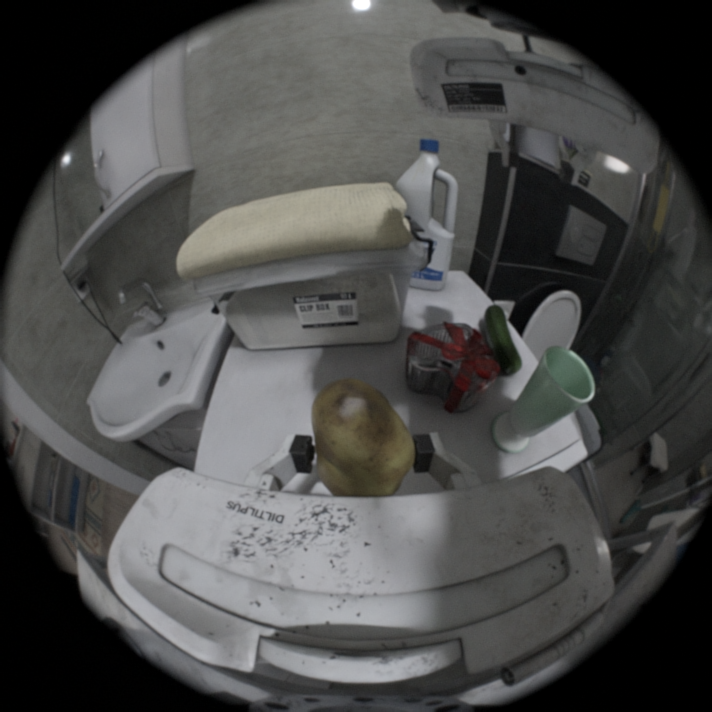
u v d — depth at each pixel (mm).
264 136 271
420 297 473
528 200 335
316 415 87
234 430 272
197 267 210
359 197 215
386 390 314
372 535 55
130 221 282
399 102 244
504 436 237
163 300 511
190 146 221
